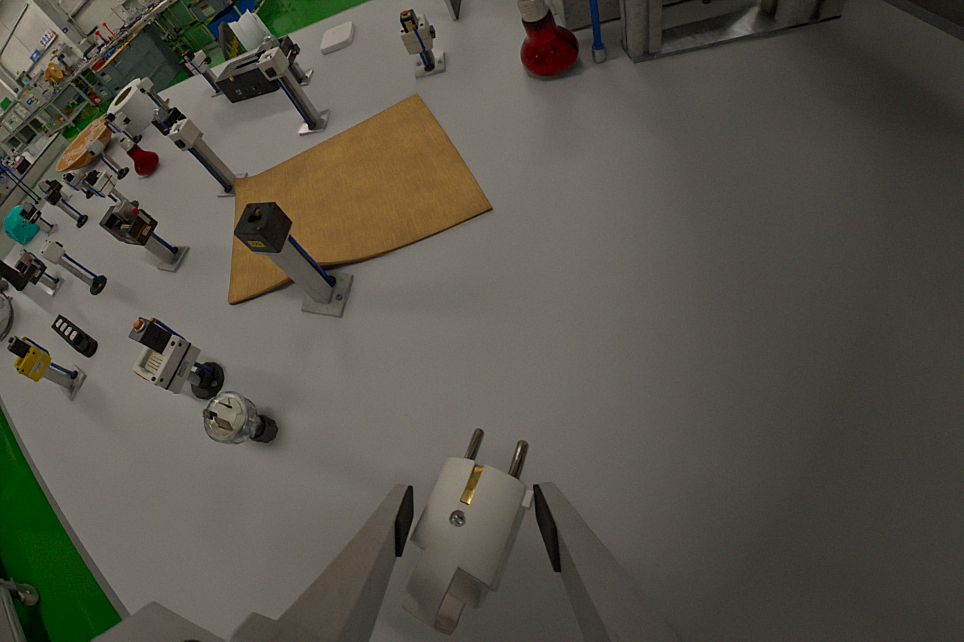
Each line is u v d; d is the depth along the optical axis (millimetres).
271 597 150
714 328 97
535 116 282
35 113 8602
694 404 87
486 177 286
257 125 662
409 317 255
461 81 387
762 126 117
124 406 375
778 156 103
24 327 697
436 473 159
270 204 266
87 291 636
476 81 368
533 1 255
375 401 224
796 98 104
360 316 286
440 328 230
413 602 60
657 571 60
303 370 283
